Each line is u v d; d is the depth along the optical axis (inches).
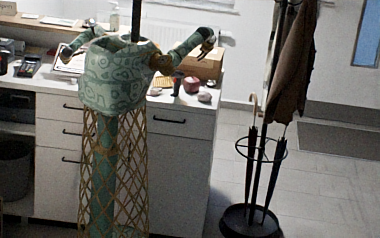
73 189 139.09
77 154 135.73
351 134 206.48
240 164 180.98
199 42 113.15
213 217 155.89
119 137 133.35
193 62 140.32
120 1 204.16
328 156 191.32
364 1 198.49
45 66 139.99
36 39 150.08
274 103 135.73
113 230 135.94
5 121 139.57
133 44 110.41
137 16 111.70
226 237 148.90
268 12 201.30
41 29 142.24
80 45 123.91
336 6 199.96
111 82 107.89
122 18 200.64
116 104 108.80
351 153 194.36
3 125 137.83
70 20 147.29
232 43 206.21
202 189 136.36
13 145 150.30
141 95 113.13
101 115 110.92
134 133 132.69
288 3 131.96
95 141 117.81
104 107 108.93
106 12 202.91
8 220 146.80
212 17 203.49
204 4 202.61
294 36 127.86
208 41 120.35
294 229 155.19
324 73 208.64
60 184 138.88
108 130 111.58
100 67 107.10
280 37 134.27
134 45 110.07
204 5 201.54
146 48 110.85
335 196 171.12
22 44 145.62
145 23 200.59
